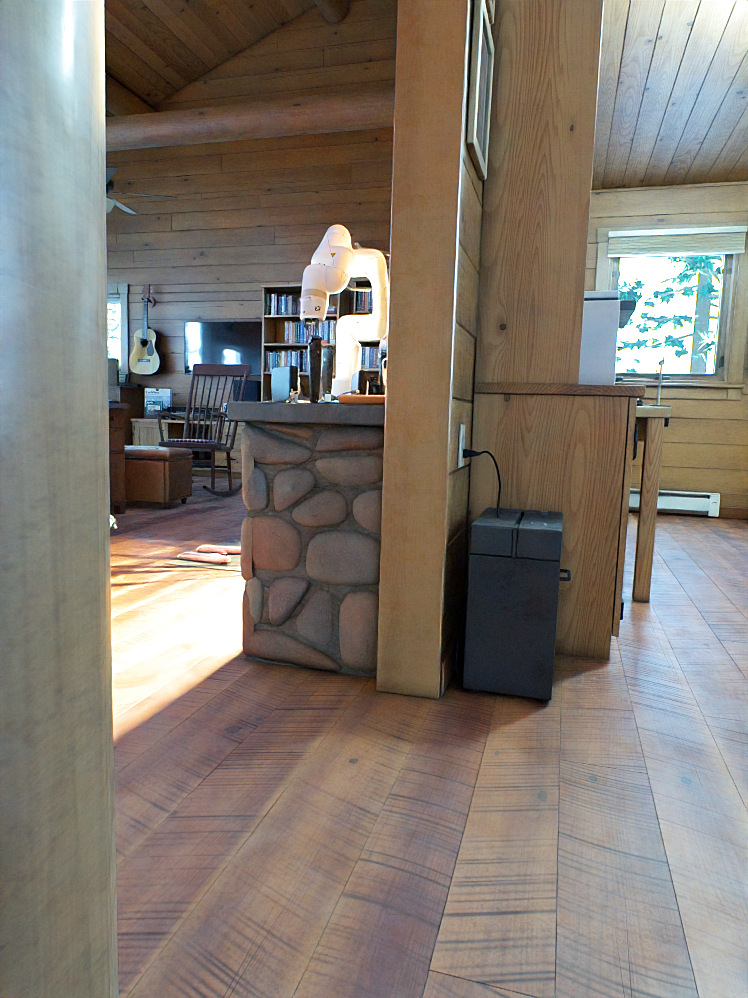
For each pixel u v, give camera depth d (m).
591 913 0.952
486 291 1.952
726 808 1.225
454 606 1.901
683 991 0.826
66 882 0.331
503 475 1.996
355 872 1.023
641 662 1.959
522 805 1.214
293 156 6.794
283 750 1.385
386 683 1.685
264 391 6.833
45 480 0.301
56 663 0.315
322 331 6.610
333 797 1.221
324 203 6.759
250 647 1.862
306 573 1.805
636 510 5.207
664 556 3.536
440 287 1.544
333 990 0.812
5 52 0.266
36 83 0.283
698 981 0.842
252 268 7.044
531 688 1.652
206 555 3.083
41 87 0.286
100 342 0.349
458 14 1.470
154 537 3.629
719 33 2.996
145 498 4.639
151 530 3.832
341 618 1.779
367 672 1.788
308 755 1.368
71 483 0.318
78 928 0.342
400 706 1.612
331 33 6.558
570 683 1.786
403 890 0.987
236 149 6.951
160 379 7.480
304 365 6.699
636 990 0.825
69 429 0.315
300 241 6.870
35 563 0.298
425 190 1.529
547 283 1.904
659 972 0.854
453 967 0.852
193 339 7.221
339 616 1.789
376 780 1.282
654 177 4.771
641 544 2.603
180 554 3.102
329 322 6.630
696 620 2.397
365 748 1.404
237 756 1.355
